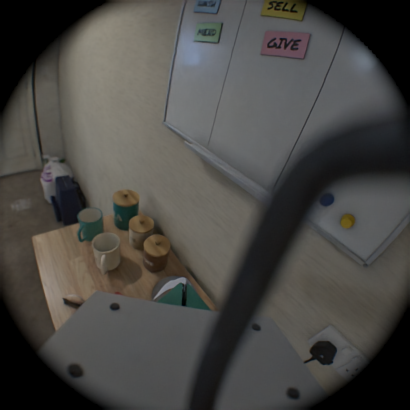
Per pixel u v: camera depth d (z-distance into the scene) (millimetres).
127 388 64
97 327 93
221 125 436
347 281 321
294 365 93
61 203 1626
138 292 583
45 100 2001
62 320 458
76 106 1465
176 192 655
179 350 92
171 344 95
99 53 889
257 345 107
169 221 741
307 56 274
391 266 263
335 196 301
